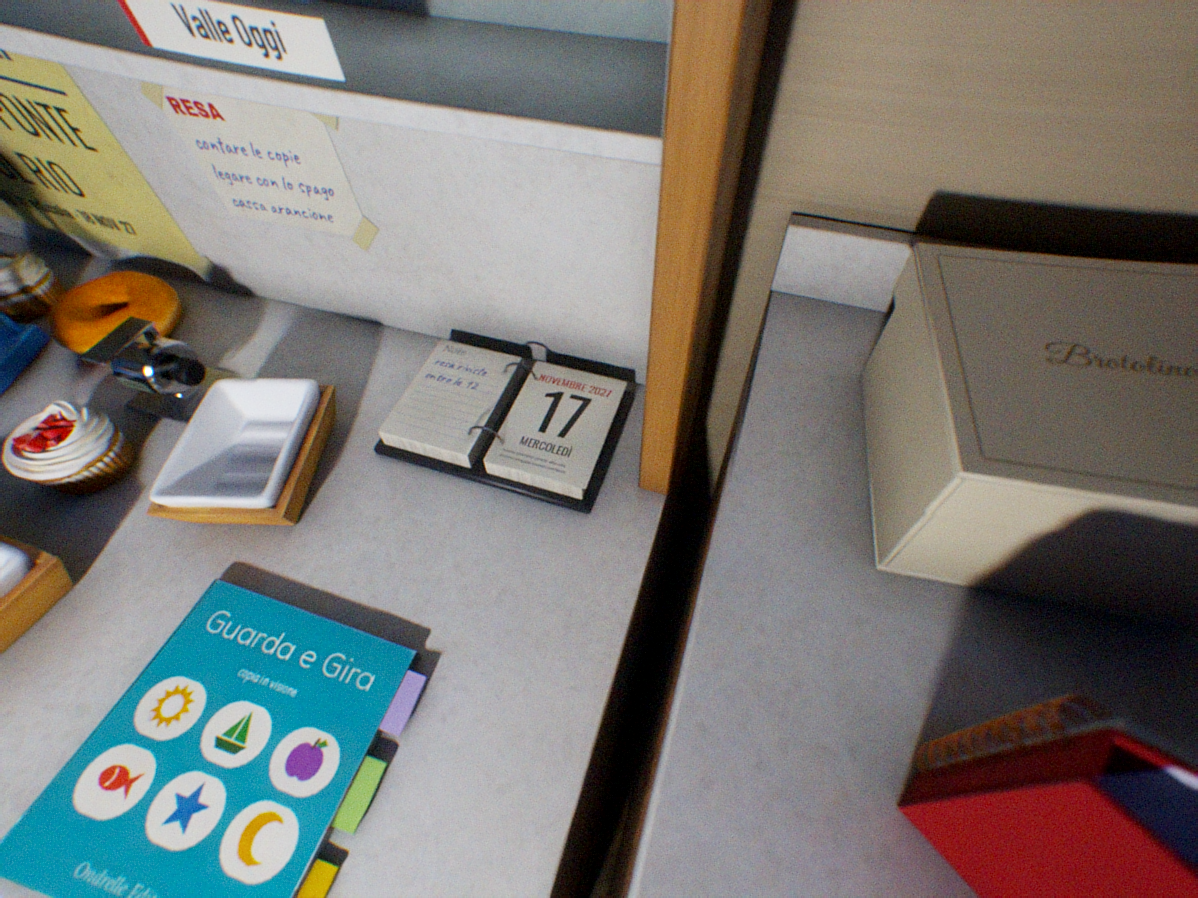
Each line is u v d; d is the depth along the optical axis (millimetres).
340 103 265
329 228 471
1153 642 247
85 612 386
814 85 302
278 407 452
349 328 551
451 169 389
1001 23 263
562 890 376
